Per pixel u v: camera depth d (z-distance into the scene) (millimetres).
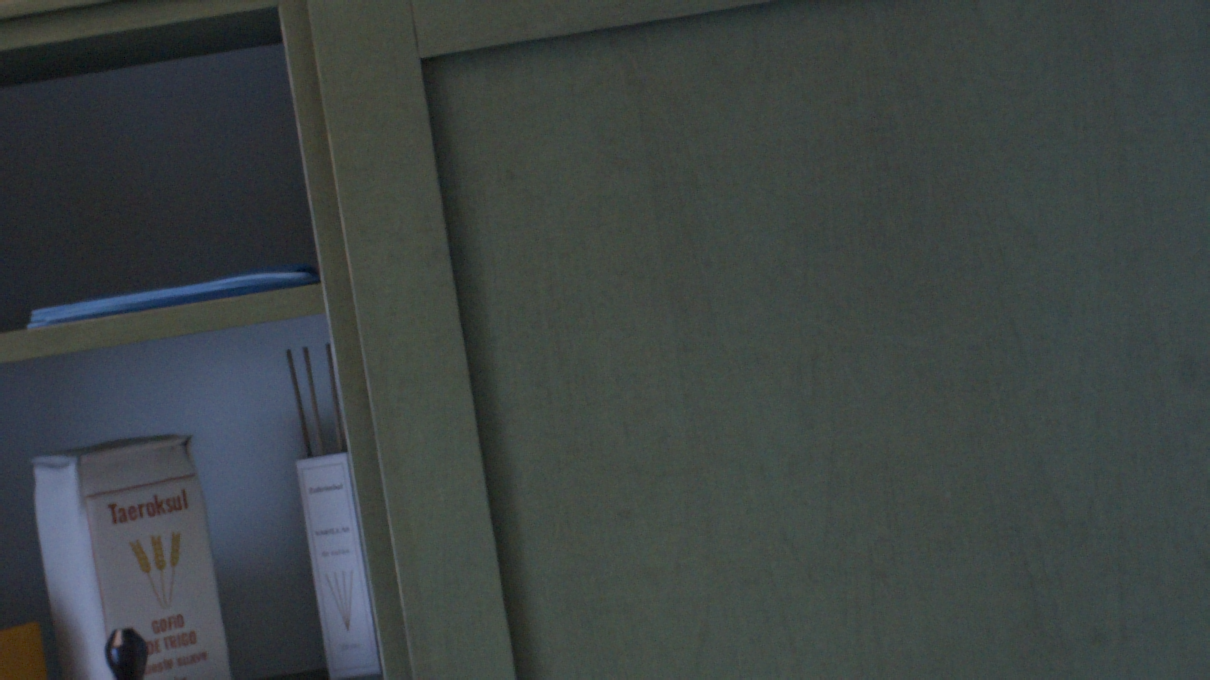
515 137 1974
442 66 1974
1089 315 1960
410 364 1974
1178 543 1962
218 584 2324
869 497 1970
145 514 2175
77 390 2324
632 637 1981
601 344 1976
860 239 1965
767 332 1970
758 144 1966
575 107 1971
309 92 1991
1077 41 1954
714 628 1978
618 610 1981
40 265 2322
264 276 2064
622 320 1974
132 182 2317
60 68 2222
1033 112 1957
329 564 2242
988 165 1959
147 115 2314
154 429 2322
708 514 1976
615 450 1977
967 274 1962
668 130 1969
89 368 2323
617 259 1973
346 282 1994
